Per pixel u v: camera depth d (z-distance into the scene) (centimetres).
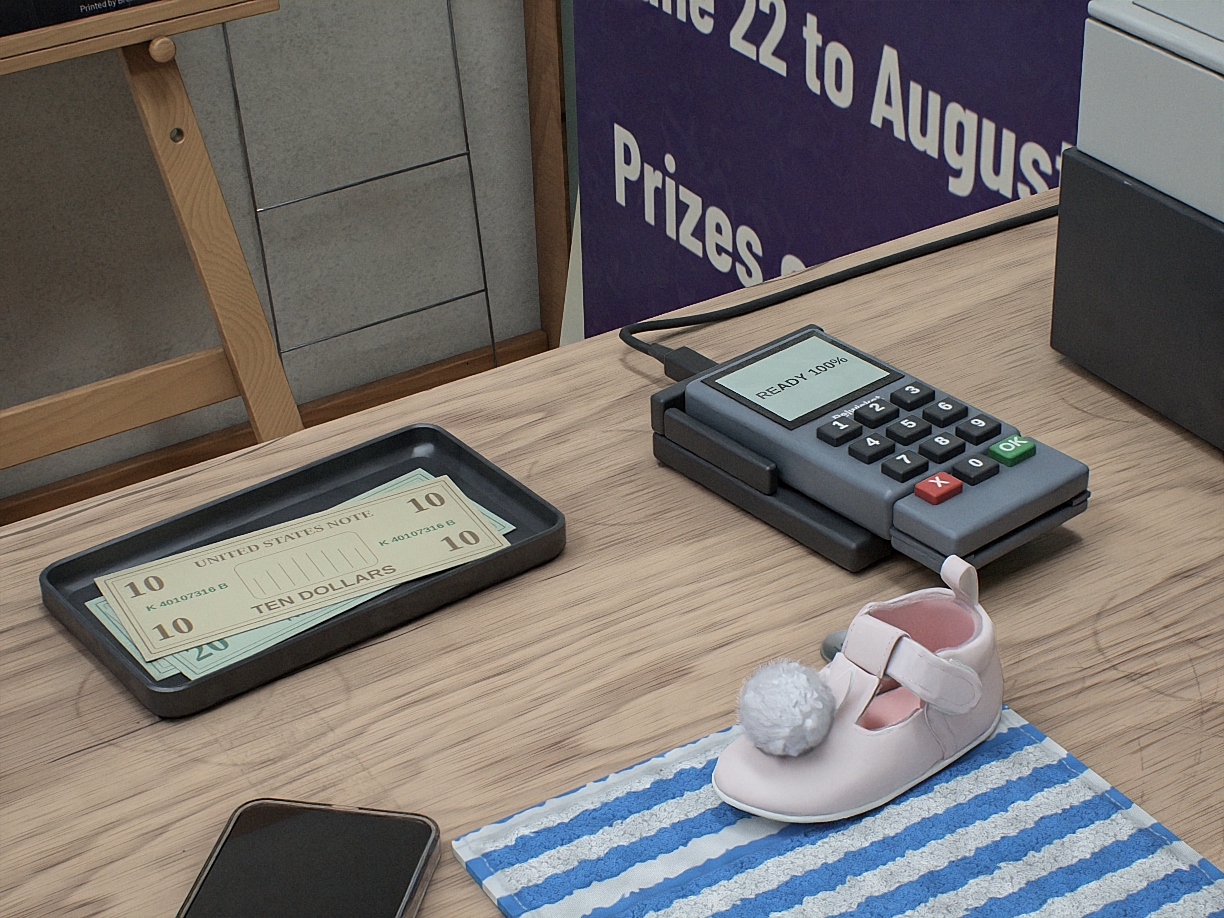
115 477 270.7
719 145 212.1
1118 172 107.8
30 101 248.9
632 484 107.4
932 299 121.0
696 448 105.8
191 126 218.0
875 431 102.5
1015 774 89.1
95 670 97.0
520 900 84.3
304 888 84.1
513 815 88.1
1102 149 108.3
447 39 271.4
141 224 261.3
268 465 109.7
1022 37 173.4
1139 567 100.7
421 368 287.7
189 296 268.0
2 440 219.8
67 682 96.4
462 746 92.2
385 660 97.0
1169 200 105.3
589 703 94.2
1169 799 88.3
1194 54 101.6
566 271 285.3
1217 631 96.8
